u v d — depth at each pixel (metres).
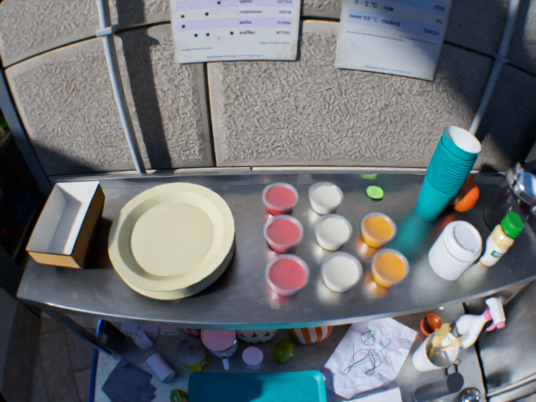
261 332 0.754
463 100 0.539
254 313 0.426
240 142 0.609
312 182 0.614
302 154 0.642
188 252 0.459
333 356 0.762
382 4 0.398
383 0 0.393
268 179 0.601
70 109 0.500
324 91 0.532
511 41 0.413
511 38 0.408
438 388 0.536
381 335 0.803
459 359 0.714
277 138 0.607
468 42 0.436
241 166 0.663
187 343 0.681
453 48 0.451
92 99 0.494
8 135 1.522
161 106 0.530
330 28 0.439
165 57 0.457
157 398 0.641
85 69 0.444
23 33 0.345
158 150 0.607
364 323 0.833
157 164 0.635
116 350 0.687
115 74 0.441
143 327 0.788
